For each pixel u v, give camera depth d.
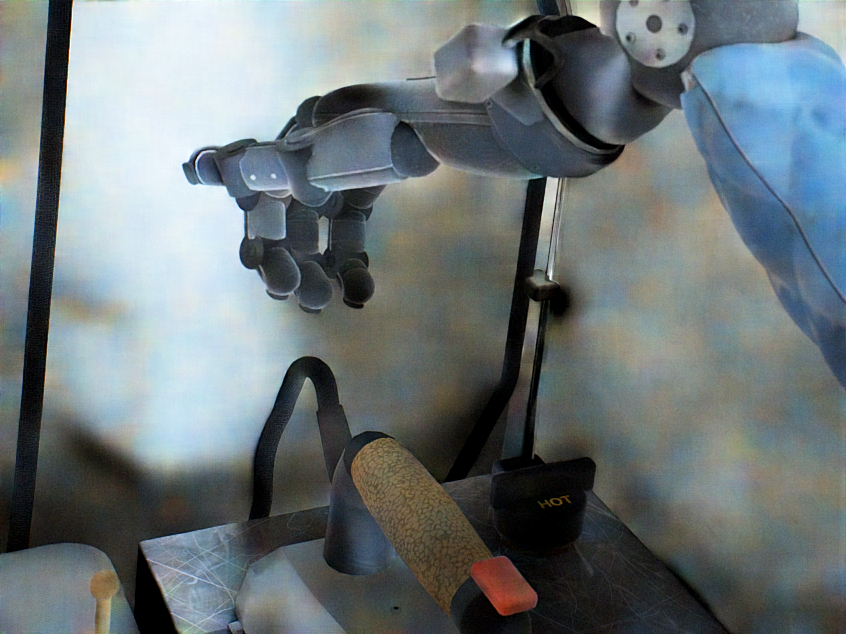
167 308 0.963
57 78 0.783
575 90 0.511
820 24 0.807
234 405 1.012
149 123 0.919
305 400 1.041
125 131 0.912
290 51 0.954
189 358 0.983
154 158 0.927
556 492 0.896
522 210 1.091
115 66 0.896
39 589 0.775
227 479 1.027
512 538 0.879
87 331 0.939
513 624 0.604
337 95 0.584
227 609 0.797
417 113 0.553
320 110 0.585
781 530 0.850
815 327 0.485
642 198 0.968
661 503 0.958
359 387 1.062
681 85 0.496
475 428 0.993
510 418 1.140
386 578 0.735
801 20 0.821
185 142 0.935
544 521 0.872
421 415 1.099
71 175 0.903
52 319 0.924
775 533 0.855
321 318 1.027
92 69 0.890
